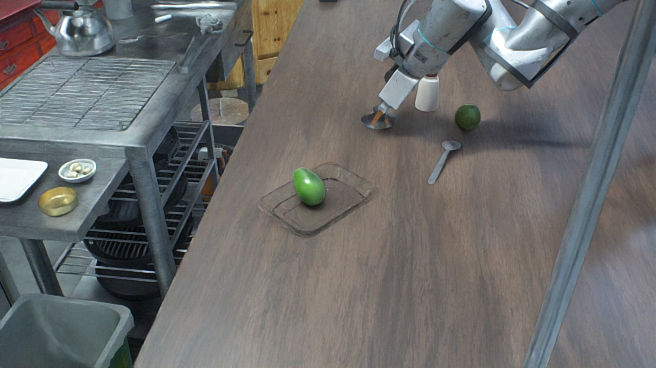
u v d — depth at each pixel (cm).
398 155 137.8
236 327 97.4
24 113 134.7
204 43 162.1
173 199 165.4
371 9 214.3
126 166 125.0
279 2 276.7
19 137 126.3
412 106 156.5
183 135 244.2
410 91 135.3
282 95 161.8
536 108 155.4
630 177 130.3
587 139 143.0
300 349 93.7
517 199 124.3
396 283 105.1
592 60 179.1
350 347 94.0
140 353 93.2
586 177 55.4
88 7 153.1
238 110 262.7
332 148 140.4
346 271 107.6
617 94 48.9
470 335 95.7
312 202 120.2
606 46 187.5
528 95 161.1
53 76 149.9
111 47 162.6
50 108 131.7
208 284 105.2
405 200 124.2
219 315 99.4
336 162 135.7
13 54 277.5
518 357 92.1
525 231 116.1
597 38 192.7
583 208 56.0
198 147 241.2
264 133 146.0
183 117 304.3
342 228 117.2
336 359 92.1
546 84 166.4
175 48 163.0
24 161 121.2
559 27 114.4
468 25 120.8
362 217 119.9
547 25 115.3
